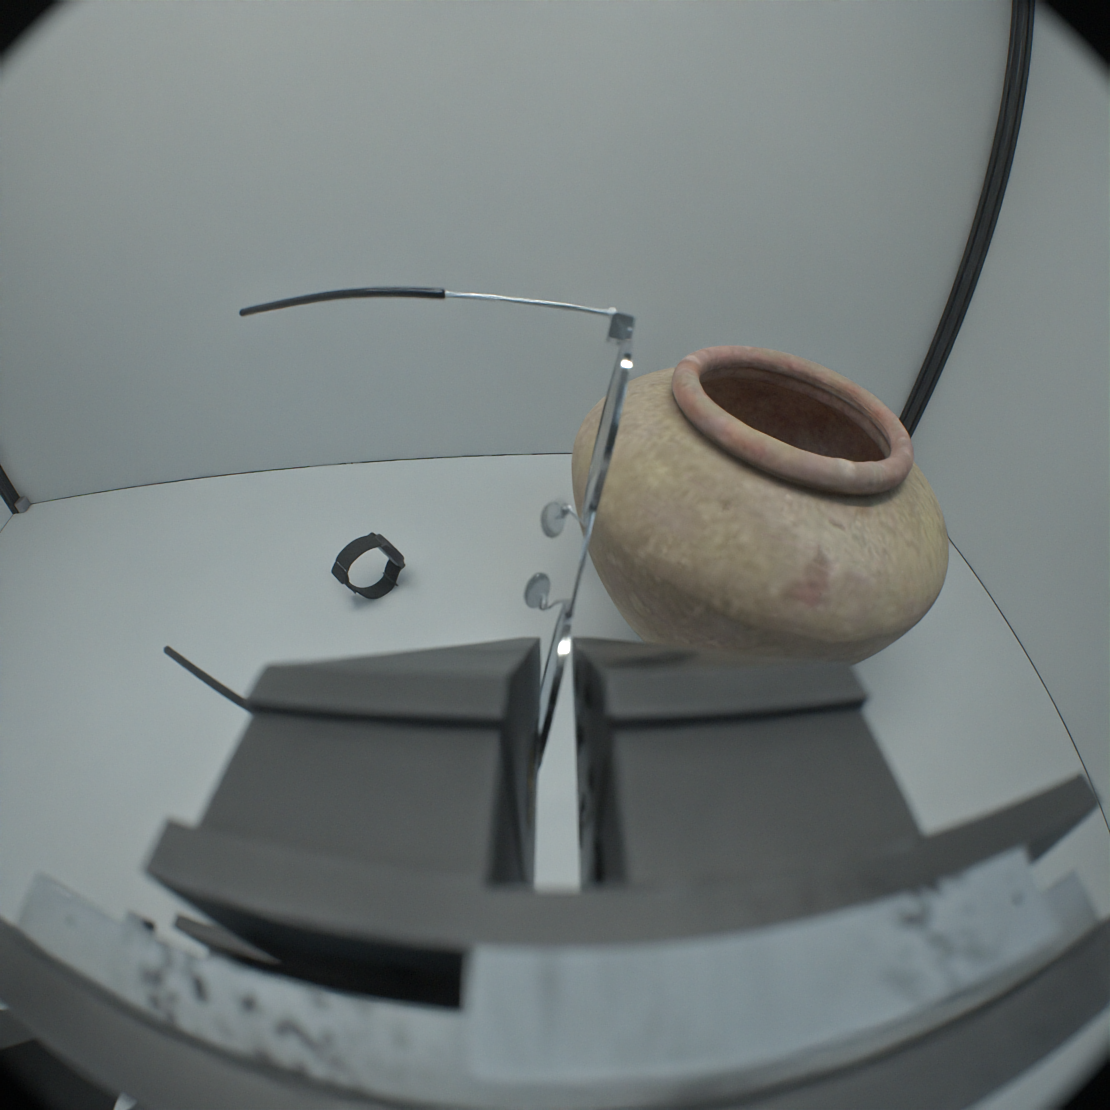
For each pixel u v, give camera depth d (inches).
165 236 11.72
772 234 14.47
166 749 10.91
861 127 10.89
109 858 8.32
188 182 10.59
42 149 7.04
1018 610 14.69
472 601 15.41
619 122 11.57
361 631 14.38
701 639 9.25
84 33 4.44
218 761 10.97
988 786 10.61
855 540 7.96
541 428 20.29
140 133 8.56
